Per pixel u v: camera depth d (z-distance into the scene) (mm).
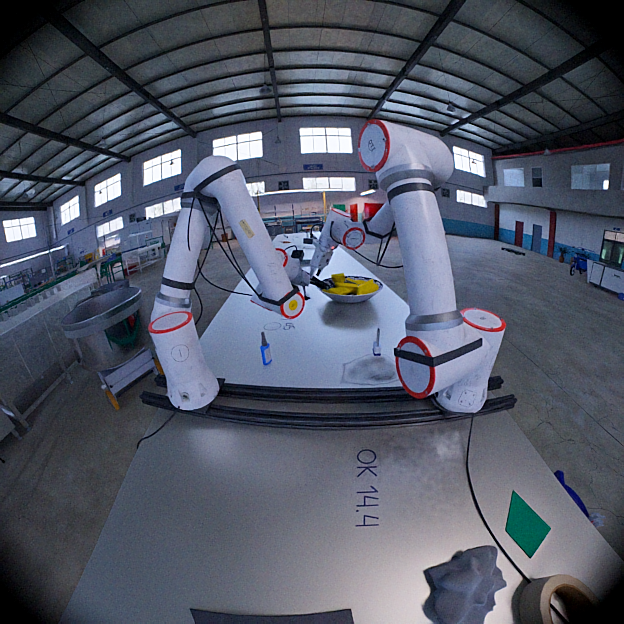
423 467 379
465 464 355
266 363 763
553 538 131
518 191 10299
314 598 165
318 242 915
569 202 6345
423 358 365
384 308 1128
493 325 390
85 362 1212
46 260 12967
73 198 12180
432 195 353
